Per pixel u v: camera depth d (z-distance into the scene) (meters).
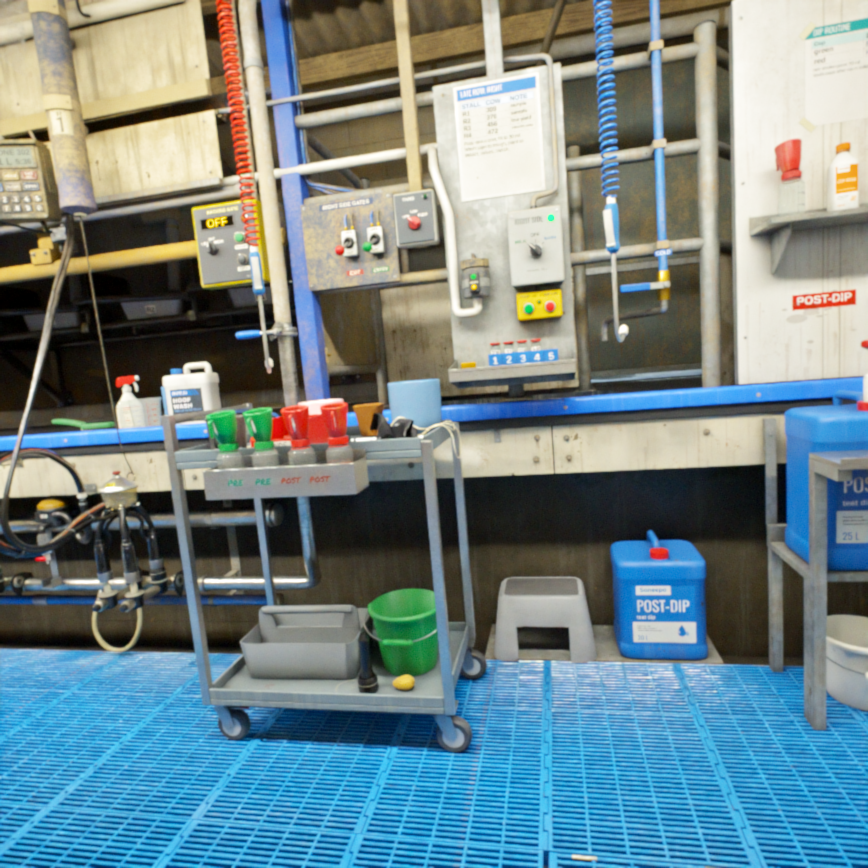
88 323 3.569
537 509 2.174
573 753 1.495
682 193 3.481
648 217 3.536
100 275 3.709
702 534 2.070
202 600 2.275
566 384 2.796
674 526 2.085
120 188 2.082
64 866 1.268
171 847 1.295
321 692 1.554
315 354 2.084
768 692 1.682
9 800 1.506
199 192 2.048
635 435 1.826
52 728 1.805
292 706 1.574
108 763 1.611
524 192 1.801
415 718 1.699
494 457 1.924
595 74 1.803
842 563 1.474
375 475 2.015
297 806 1.391
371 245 1.841
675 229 3.516
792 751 1.434
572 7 3.156
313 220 2.005
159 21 1.963
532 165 1.785
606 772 1.416
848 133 1.599
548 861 1.223
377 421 1.522
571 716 1.654
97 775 1.564
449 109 1.812
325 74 3.465
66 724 1.831
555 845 1.219
